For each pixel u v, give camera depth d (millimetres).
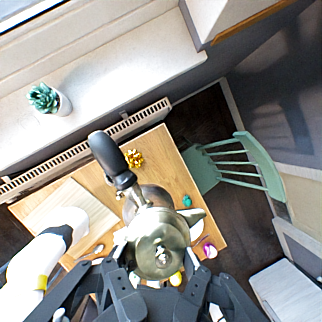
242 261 1716
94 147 171
